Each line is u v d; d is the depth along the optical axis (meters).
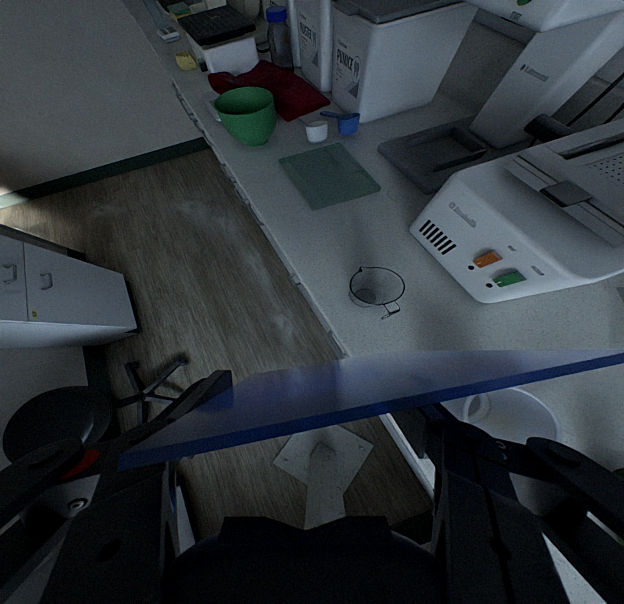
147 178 1.728
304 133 0.451
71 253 1.409
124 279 1.397
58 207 1.684
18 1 0.940
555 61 0.263
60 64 1.140
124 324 1.094
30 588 0.585
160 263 1.421
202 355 1.181
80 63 1.159
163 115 1.497
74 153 1.539
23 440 0.640
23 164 1.502
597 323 0.275
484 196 0.212
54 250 1.311
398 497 0.903
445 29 0.332
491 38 0.362
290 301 1.256
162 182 1.699
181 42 0.640
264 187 0.404
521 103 0.309
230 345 1.189
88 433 0.650
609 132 0.190
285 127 0.462
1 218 1.687
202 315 1.266
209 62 0.476
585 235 0.189
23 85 1.167
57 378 0.970
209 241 1.457
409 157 0.380
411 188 0.377
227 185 1.634
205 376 1.139
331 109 0.473
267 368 1.130
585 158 0.193
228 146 0.454
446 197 0.241
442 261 0.302
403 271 0.321
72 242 1.544
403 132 0.429
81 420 0.654
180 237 1.487
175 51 0.622
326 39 0.404
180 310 1.288
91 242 1.531
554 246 0.187
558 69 0.265
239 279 1.334
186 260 1.415
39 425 0.651
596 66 0.263
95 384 1.099
